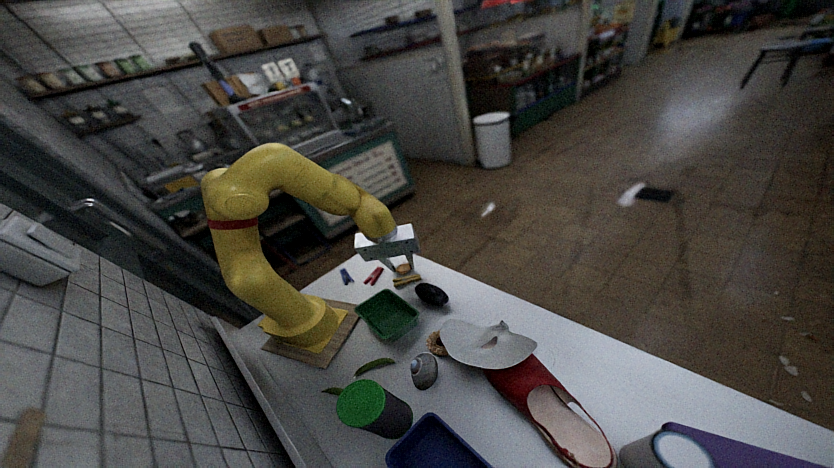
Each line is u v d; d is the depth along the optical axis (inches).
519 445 16.47
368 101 133.48
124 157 98.34
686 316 50.02
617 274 60.34
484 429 17.48
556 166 105.33
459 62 93.84
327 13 120.47
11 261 12.88
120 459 9.45
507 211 88.12
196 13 95.34
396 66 107.99
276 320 22.68
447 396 19.50
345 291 30.31
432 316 25.25
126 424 10.80
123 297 19.46
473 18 172.13
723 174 80.58
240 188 15.91
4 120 40.55
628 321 51.49
